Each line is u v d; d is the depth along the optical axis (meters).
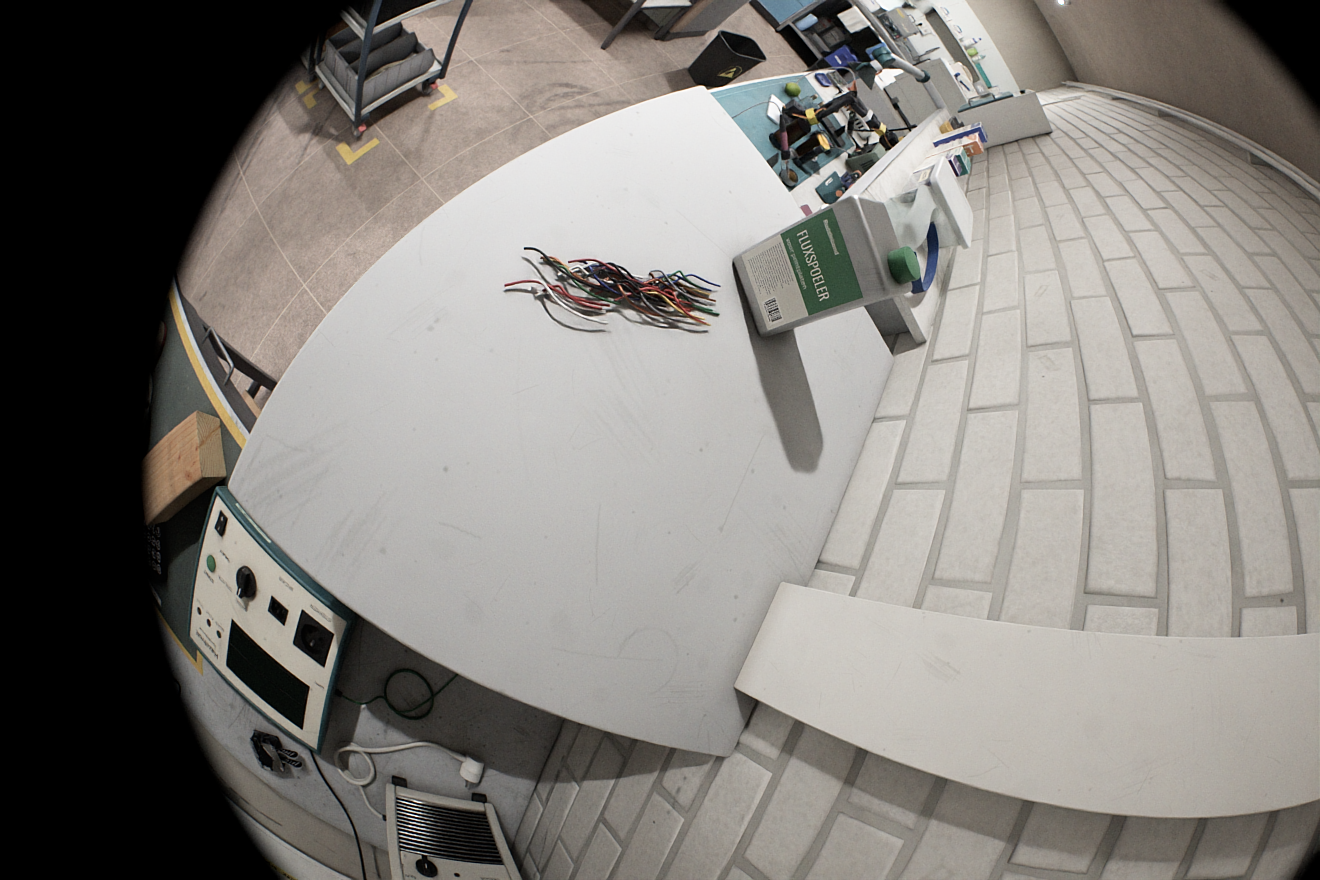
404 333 0.155
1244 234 0.255
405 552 0.160
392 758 0.282
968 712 0.223
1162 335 0.322
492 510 0.207
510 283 0.202
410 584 0.161
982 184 0.926
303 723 0.141
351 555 0.131
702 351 0.332
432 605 0.171
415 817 0.238
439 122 0.676
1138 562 0.239
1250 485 0.185
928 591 0.350
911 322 0.561
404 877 0.118
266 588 0.146
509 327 0.210
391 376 0.152
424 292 0.161
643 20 1.198
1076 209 0.575
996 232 0.686
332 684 0.200
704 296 0.331
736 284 0.359
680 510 0.316
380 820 0.211
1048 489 0.335
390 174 0.608
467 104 0.735
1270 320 0.202
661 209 0.291
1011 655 0.230
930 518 0.398
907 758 0.225
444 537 0.181
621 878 0.288
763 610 0.383
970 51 1.931
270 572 0.155
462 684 0.411
